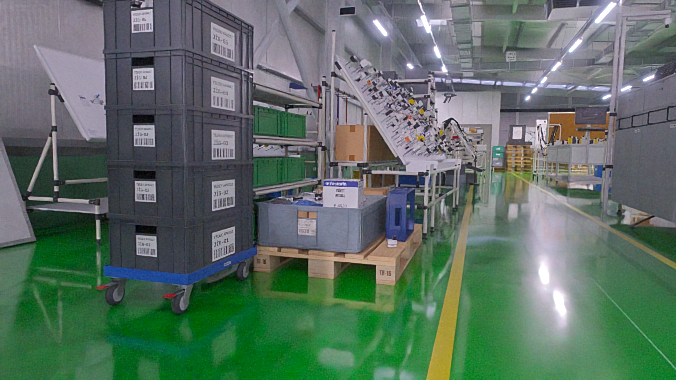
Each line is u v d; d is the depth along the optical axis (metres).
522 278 2.550
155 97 1.863
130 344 1.608
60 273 2.490
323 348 1.603
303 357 1.530
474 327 1.820
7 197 3.211
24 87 3.728
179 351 1.559
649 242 3.683
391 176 6.394
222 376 1.393
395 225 3.050
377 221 2.863
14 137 3.666
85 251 3.023
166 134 1.864
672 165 3.858
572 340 1.709
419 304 2.084
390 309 2.011
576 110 8.740
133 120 2.098
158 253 1.923
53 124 3.238
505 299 2.177
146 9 1.845
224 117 2.119
